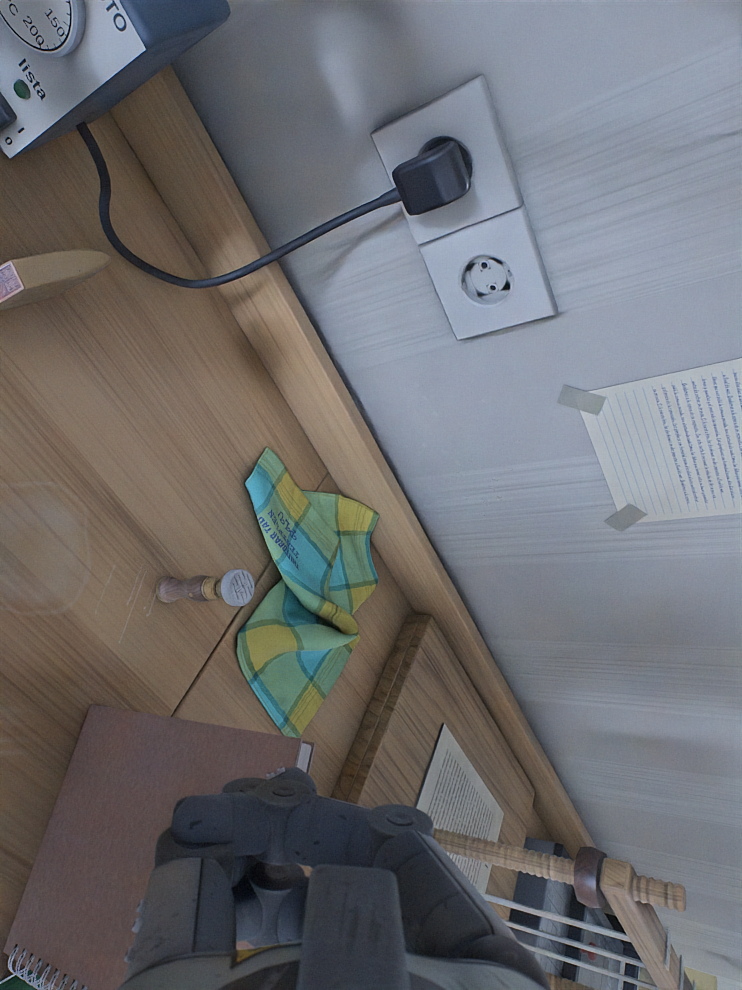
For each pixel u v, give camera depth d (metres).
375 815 0.168
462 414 0.582
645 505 0.571
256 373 0.586
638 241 0.429
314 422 0.619
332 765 0.622
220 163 0.488
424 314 0.528
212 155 0.482
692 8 0.342
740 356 0.453
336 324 0.569
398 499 0.653
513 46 0.383
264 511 0.560
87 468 0.439
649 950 0.508
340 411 0.596
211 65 0.459
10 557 0.392
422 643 0.716
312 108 0.452
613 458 0.551
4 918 0.370
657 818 0.943
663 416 0.507
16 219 0.415
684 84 0.364
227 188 0.491
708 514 0.552
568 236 0.444
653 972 0.539
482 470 0.619
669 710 0.759
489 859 0.523
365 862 0.161
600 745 0.869
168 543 0.488
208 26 0.339
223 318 0.558
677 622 0.655
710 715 0.735
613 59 0.369
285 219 0.519
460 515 0.672
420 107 0.417
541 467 0.588
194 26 0.327
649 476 0.549
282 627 0.546
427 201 0.430
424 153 0.424
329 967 0.082
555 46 0.375
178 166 0.489
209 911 0.139
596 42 0.367
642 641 0.695
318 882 0.100
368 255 0.512
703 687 0.707
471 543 0.695
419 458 0.640
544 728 0.896
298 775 0.216
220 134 0.492
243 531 0.554
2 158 0.411
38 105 0.347
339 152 0.466
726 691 0.697
